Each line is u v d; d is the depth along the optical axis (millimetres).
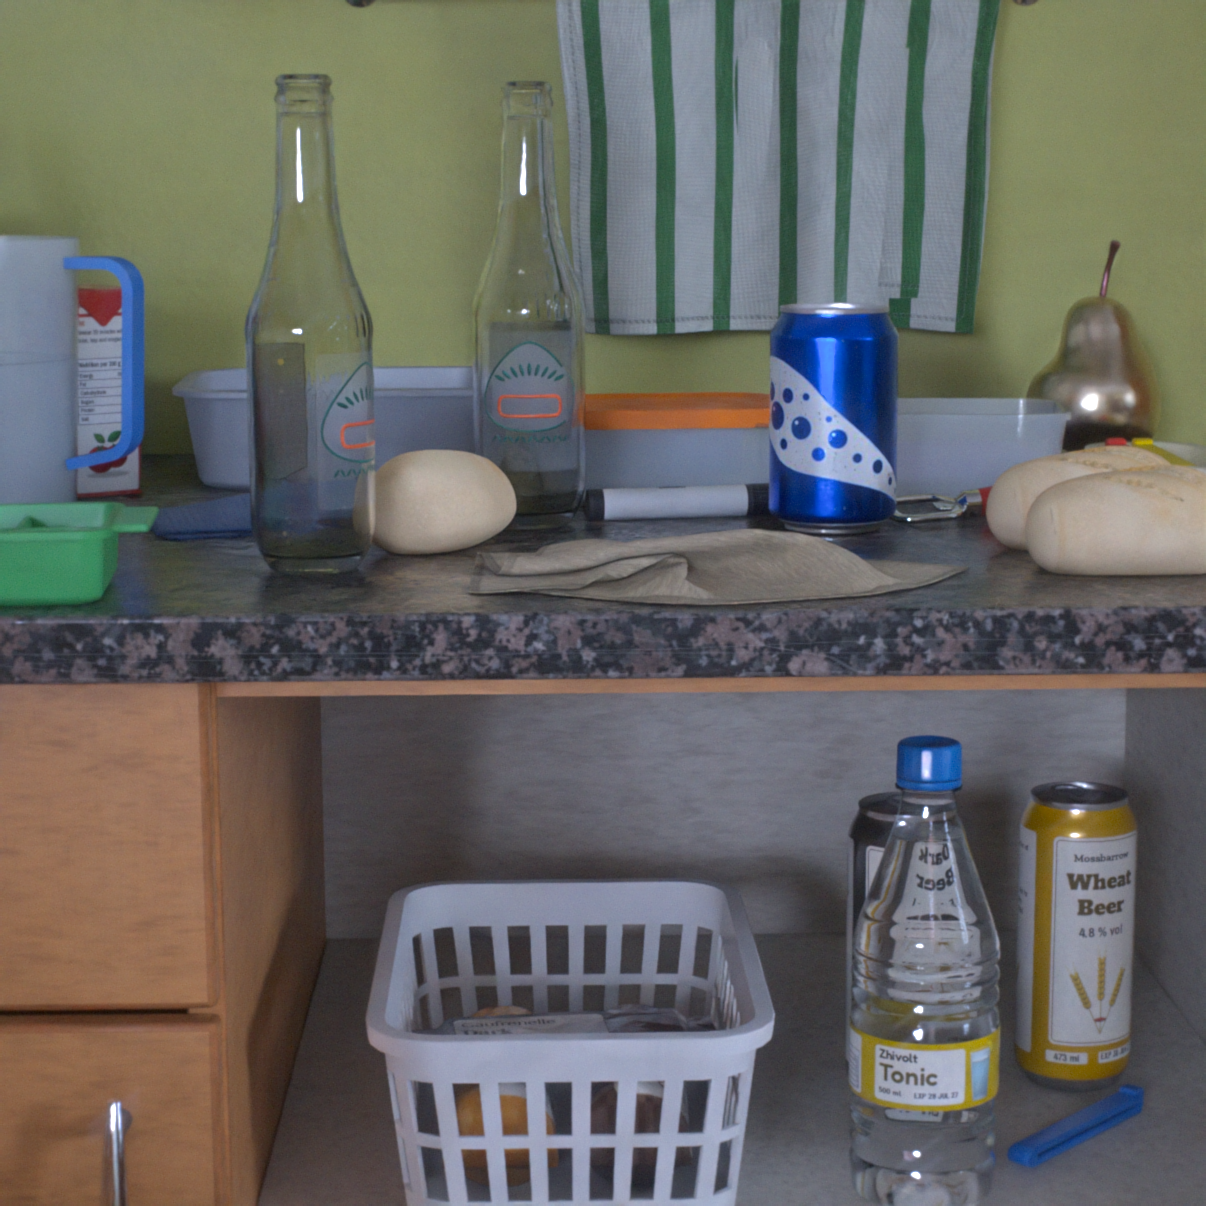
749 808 1761
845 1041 1468
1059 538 1194
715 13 1628
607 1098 1317
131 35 1675
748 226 1659
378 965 1349
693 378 1722
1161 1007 1616
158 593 1170
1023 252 1713
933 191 1649
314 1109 1450
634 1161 1297
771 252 1658
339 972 1694
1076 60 1693
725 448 1608
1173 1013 1604
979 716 1754
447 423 1518
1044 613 1123
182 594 1167
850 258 1657
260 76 1682
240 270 1703
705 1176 1266
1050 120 1699
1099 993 1454
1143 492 1196
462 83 1686
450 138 1692
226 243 1700
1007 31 1688
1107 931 1449
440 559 1264
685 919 1502
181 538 1332
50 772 1165
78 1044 1187
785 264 1654
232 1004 1229
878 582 1163
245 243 1700
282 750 1481
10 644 1114
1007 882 1774
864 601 1140
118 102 1682
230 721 1232
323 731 1744
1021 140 1701
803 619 1120
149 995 1184
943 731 1755
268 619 1115
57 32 1674
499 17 1679
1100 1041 1459
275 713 1443
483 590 1166
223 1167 1205
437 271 1706
